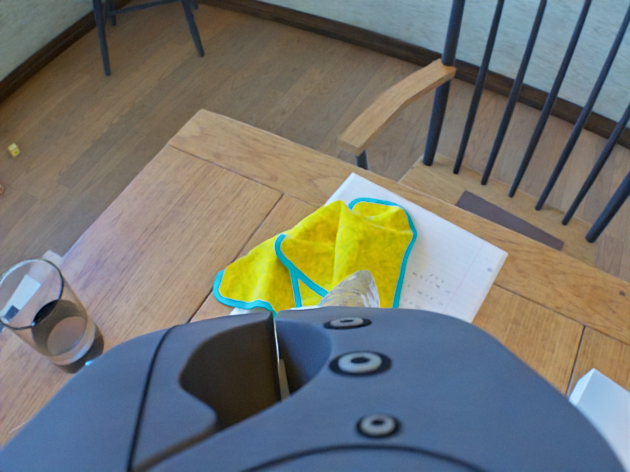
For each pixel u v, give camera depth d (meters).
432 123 0.979
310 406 0.054
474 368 0.060
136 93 1.906
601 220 0.902
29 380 0.480
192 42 2.100
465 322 0.079
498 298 0.539
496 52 1.785
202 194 0.619
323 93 1.890
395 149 1.723
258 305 0.511
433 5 1.766
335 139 1.748
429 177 1.036
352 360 0.065
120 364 0.070
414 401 0.053
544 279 0.552
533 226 0.963
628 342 0.506
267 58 2.021
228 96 1.882
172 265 0.561
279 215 0.601
